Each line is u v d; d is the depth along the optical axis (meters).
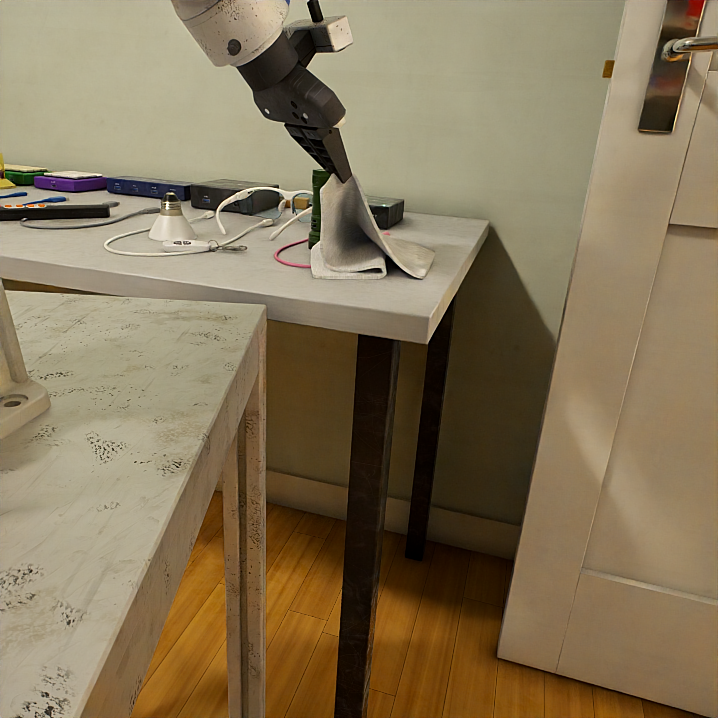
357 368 0.638
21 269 0.669
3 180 1.128
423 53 1.076
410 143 1.135
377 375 0.634
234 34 0.519
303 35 0.580
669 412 0.886
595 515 0.977
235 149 1.238
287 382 1.399
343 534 1.432
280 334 1.360
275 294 0.591
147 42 1.212
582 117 1.040
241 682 0.722
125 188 1.144
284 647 1.121
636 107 0.753
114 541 0.256
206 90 1.212
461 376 1.270
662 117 0.744
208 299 0.614
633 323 0.843
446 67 1.073
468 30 1.043
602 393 0.890
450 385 1.284
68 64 1.278
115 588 0.231
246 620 0.690
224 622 1.167
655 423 0.897
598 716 1.030
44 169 1.231
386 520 1.446
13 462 0.306
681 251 0.807
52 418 0.351
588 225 0.816
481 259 1.173
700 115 0.737
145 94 1.252
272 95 0.597
